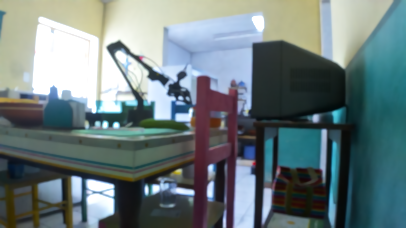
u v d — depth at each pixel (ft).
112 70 12.303
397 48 1.366
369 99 2.065
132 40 11.814
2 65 8.127
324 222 3.481
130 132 2.149
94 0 12.056
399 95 1.354
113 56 3.887
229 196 3.157
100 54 12.626
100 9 12.473
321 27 7.970
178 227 2.488
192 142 2.455
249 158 13.267
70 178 4.718
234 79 20.915
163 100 9.584
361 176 2.262
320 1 7.944
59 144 1.940
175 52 20.047
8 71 8.349
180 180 4.374
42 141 2.043
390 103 1.516
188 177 4.490
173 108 5.553
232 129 3.162
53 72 20.870
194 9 10.442
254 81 3.154
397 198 1.305
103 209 6.480
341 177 2.593
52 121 2.476
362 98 2.334
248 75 20.418
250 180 10.119
